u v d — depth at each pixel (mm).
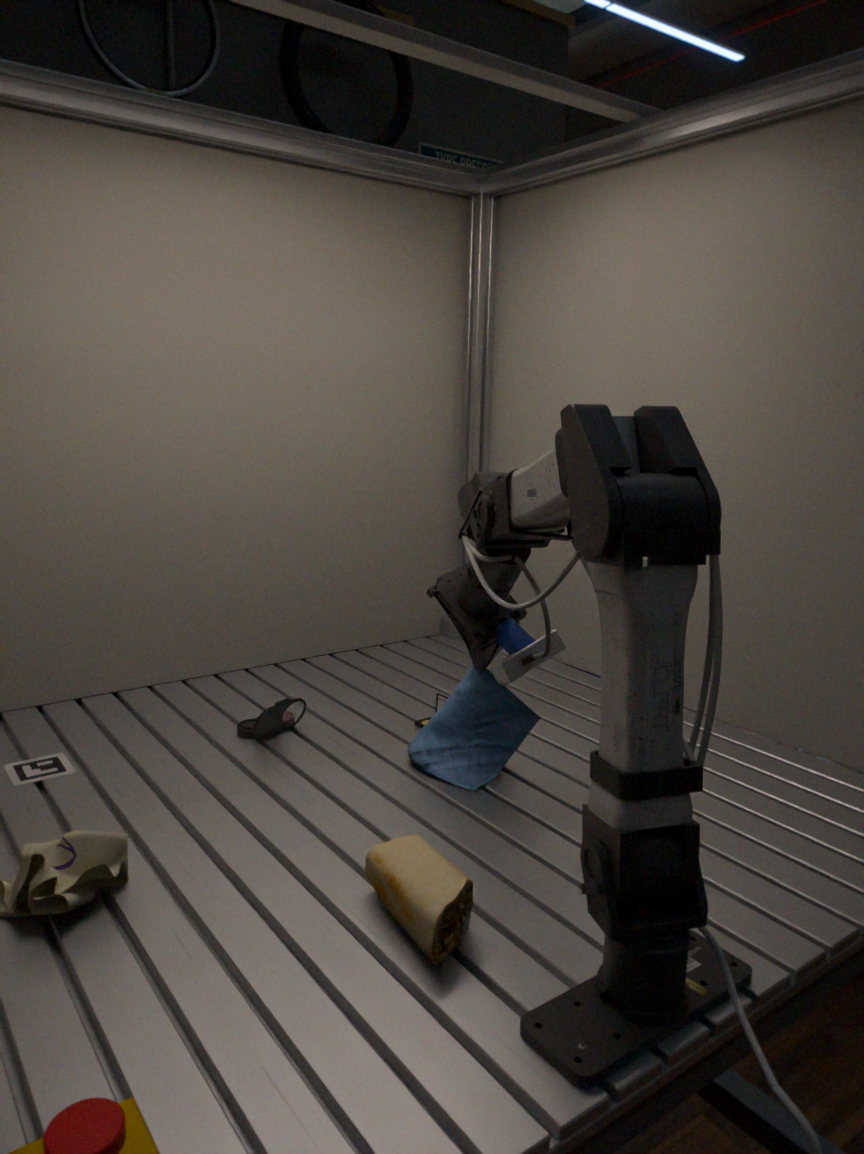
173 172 1225
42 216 1137
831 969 762
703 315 1204
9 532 1184
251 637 1435
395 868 747
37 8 1841
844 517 1069
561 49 2654
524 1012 650
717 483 1214
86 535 1245
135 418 1256
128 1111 483
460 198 1521
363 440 1494
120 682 1315
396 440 1535
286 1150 522
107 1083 570
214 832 899
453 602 974
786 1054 1617
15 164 1108
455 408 1600
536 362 1488
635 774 609
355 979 677
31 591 1215
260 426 1375
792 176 1077
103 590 1275
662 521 595
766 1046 1636
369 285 1445
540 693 1351
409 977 681
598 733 1193
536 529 818
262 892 793
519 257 1495
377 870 762
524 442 1534
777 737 1179
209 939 735
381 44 976
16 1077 588
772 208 1103
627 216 1294
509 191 1483
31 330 1154
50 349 1172
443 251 1520
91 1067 583
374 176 1403
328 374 1430
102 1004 643
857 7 5480
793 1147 1164
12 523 1184
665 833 634
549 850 879
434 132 2452
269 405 1378
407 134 2404
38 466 1190
